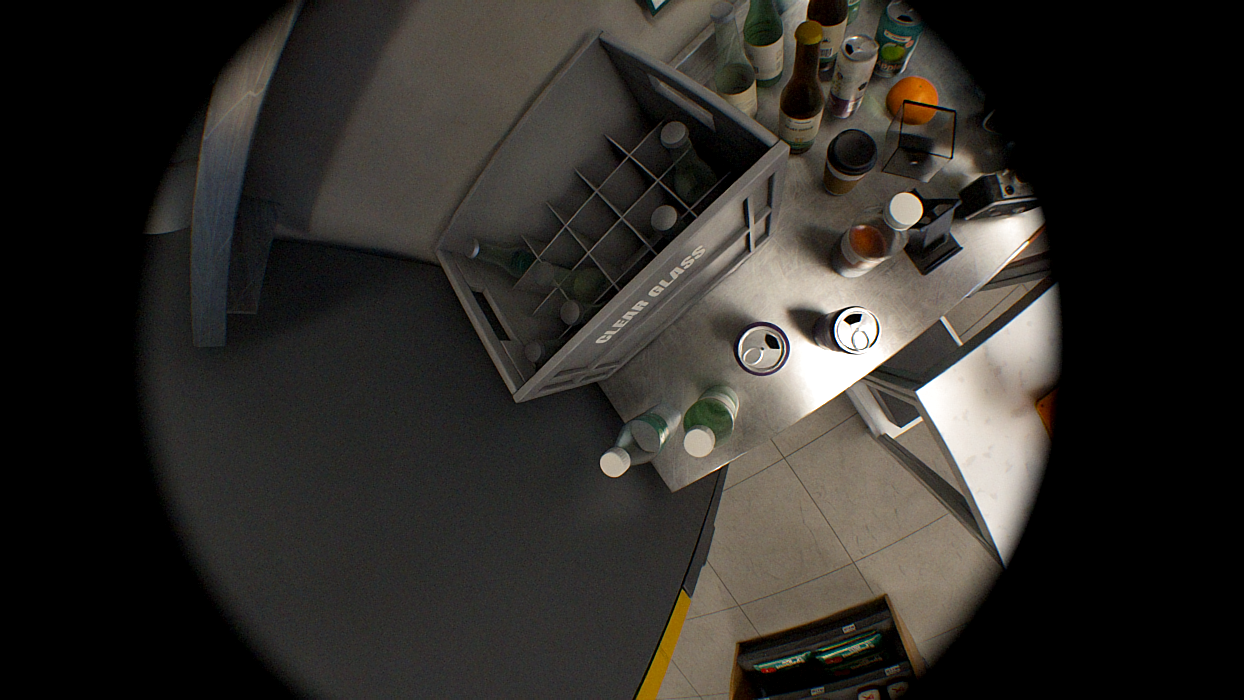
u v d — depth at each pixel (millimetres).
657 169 492
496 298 482
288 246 311
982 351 315
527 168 428
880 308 381
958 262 318
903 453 718
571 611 294
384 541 221
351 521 211
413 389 343
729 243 356
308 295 301
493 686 194
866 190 378
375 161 338
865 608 966
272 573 147
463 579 246
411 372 355
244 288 209
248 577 134
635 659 296
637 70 312
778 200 317
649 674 292
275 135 236
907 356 769
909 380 422
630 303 317
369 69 247
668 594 408
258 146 231
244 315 230
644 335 514
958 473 338
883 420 878
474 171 444
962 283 317
